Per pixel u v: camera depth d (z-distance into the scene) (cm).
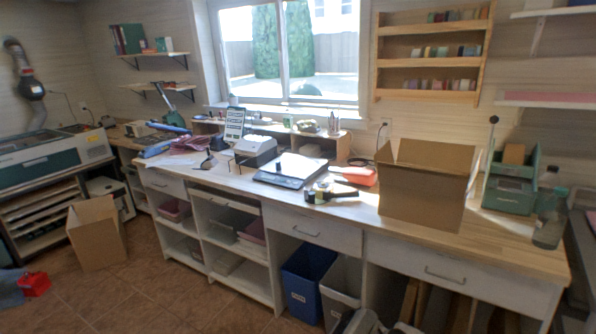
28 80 278.0
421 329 166.4
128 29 253.3
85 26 313.9
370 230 122.6
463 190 102.8
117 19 280.3
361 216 127.1
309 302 173.9
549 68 129.5
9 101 281.8
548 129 137.2
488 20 126.6
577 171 137.0
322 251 195.9
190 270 235.9
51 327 194.9
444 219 112.2
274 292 181.4
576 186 134.4
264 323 187.0
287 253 186.8
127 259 252.8
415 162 134.3
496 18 133.0
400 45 157.3
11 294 218.2
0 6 266.5
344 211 131.6
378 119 179.0
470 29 131.0
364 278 137.7
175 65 259.7
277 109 220.1
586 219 126.4
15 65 273.0
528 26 128.3
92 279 233.7
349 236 131.2
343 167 175.5
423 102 162.0
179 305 204.5
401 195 118.1
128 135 287.5
